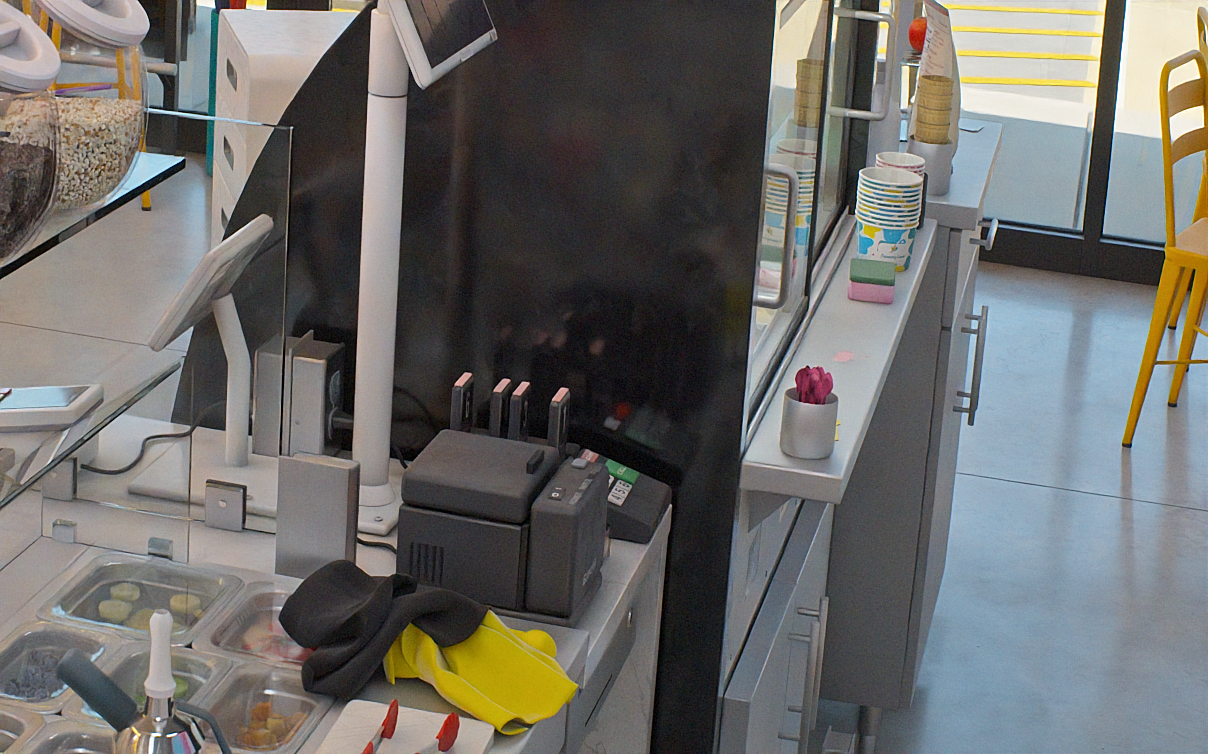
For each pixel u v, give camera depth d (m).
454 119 2.866
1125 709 4.491
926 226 3.901
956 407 4.319
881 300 3.482
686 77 2.776
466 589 2.511
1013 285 7.134
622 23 2.784
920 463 4.072
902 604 4.132
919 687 4.549
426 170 2.889
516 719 2.238
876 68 3.923
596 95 2.810
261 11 5.261
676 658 2.927
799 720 3.579
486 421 2.933
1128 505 5.493
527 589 2.492
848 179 3.937
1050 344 6.612
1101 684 4.591
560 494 2.482
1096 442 5.884
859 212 3.651
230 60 5.101
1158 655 4.725
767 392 3.053
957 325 4.153
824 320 3.392
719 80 2.765
